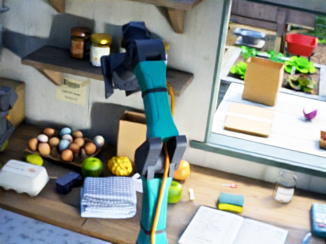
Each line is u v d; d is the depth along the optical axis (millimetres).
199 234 1633
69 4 1958
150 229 1267
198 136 2001
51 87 2119
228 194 1823
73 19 1976
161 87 1207
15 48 2103
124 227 1648
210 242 1599
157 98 1195
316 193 1929
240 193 1889
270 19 5424
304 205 1849
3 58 2139
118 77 1382
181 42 1882
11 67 2143
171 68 1931
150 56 1230
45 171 1779
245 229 1674
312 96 3771
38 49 1992
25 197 1735
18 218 1587
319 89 3920
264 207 1819
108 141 2132
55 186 1815
